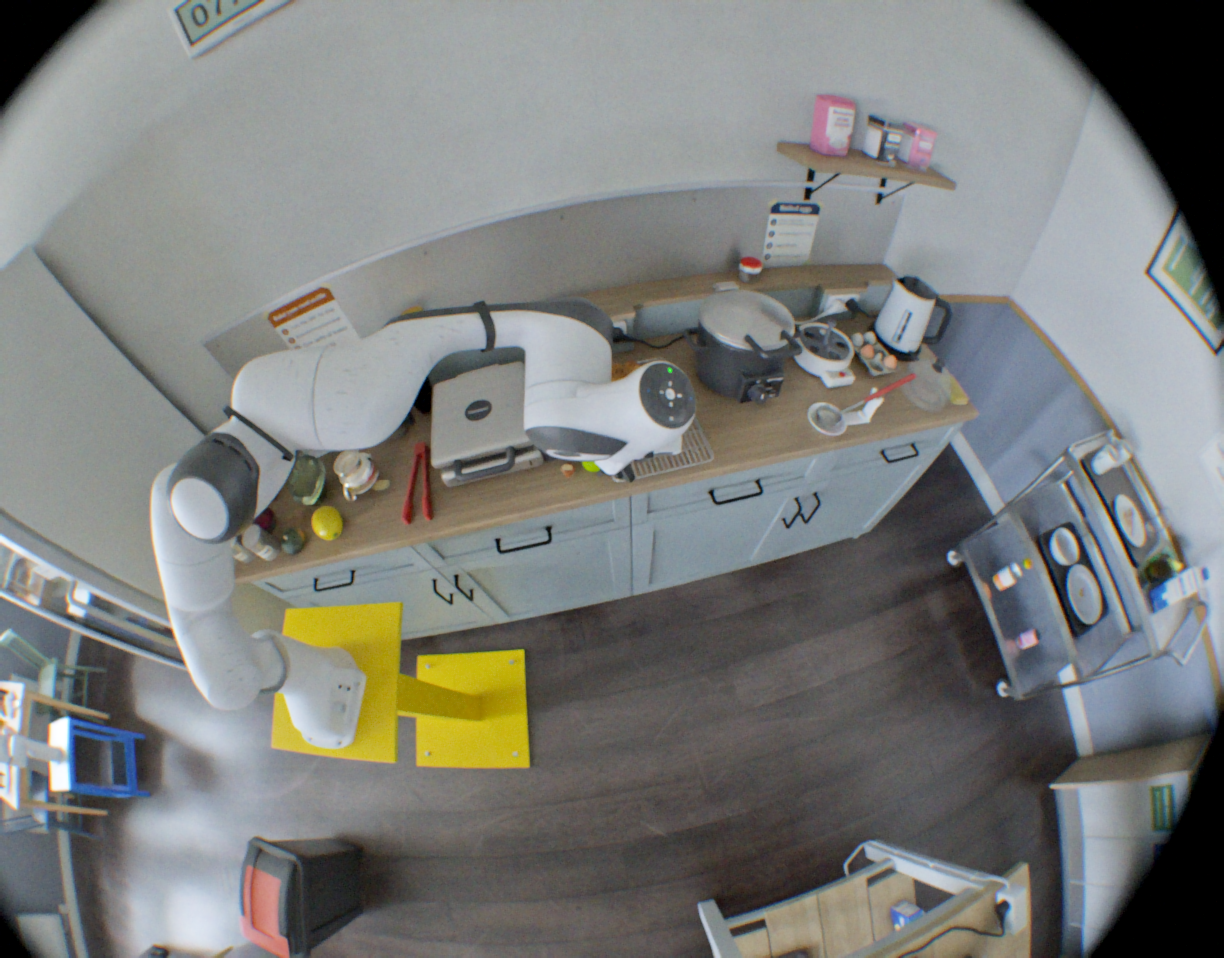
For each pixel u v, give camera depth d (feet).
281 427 1.175
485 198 2.660
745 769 4.279
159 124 1.312
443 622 5.083
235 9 0.869
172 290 2.450
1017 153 1.797
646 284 3.482
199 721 5.476
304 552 3.177
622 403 1.318
